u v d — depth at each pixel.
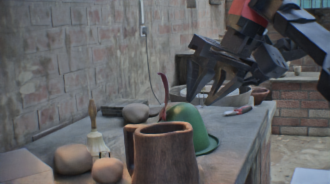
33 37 1.320
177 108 1.100
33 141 1.324
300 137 3.649
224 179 0.904
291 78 3.676
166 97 1.022
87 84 1.647
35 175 0.809
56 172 1.000
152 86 2.314
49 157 1.120
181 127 0.750
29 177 0.802
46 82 1.390
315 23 0.520
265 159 2.183
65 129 1.418
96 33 1.716
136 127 0.754
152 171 0.681
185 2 2.902
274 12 0.553
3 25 1.184
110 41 1.837
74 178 0.955
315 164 2.964
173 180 0.677
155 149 0.677
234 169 0.961
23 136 1.277
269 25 4.109
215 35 3.819
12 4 1.222
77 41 1.574
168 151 0.676
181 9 2.816
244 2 0.619
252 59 0.683
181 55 2.668
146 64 2.226
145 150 0.686
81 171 0.966
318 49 0.459
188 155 0.691
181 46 2.831
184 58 2.680
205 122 1.414
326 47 0.456
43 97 1.375
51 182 0.832
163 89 2.493
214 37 3.780
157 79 2.401
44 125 1.379
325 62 0.416
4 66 1.192
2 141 1.187
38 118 1.350
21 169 0.835
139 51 2.135
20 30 1.261
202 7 3.349
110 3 1.829
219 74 0.716
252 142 1.168
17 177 0.790
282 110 3.724
